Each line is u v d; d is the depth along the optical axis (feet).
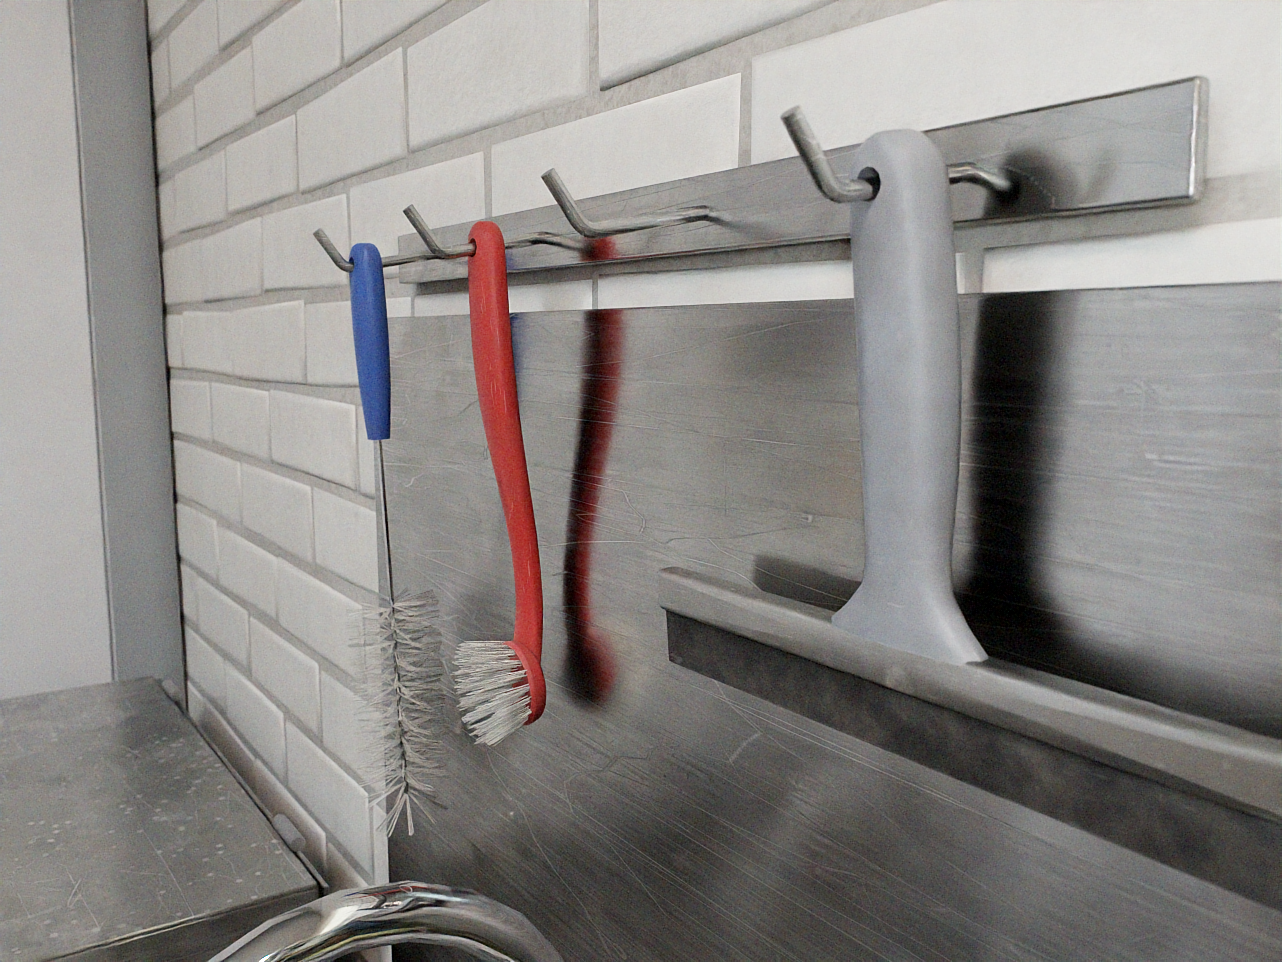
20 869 2.693
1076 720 0.929
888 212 1.005
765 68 1.366
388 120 2.375
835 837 1.328
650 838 1.670
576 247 1.708
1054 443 1.037
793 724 1.377
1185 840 0.874
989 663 1.014
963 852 1.165
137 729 3.652
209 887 2.601
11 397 4.122
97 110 4.181
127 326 4.313
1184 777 0.855
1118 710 0.896
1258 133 0.895
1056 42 1.037
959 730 1.055
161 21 4.090
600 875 1.804
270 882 2.624
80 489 4.280
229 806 3.050
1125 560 0.986
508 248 1.753
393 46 2.346
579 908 1.871
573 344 1.750
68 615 4.302
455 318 2.105
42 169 4.102
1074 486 1.023
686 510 1.531
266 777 3.623
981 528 1.115
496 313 1.714
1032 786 0.992
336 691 2.960
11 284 4.085
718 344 1.445
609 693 1.738
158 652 4.498
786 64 1.335
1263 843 0.822
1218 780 0.832
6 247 4.065
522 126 1.909
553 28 1.788
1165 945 0.981
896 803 1.241
